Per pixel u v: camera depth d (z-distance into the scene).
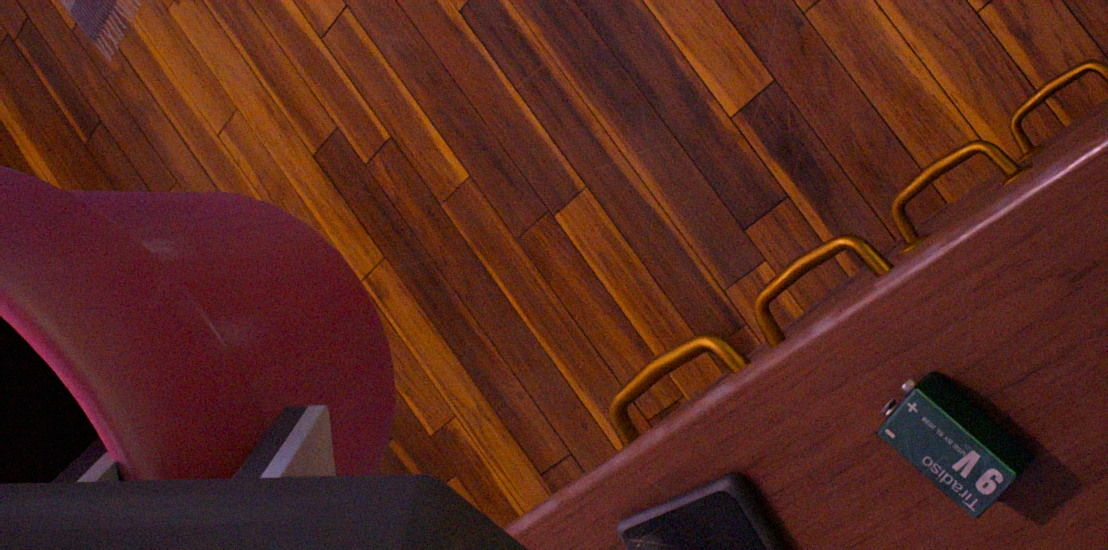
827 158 1.521
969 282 0.494
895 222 0.996
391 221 1.959
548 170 1.759
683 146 1.626
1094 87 1.326
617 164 1.692
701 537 0.598
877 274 0.802
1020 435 0.503
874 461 0.544
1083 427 0.488
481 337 1.934
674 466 0.606
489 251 1.868
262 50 1.994
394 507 0.186
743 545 0.585
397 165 1.914
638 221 1.703
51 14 2.260
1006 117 1.387
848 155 1.504
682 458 0.602
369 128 1.921
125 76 2.202
